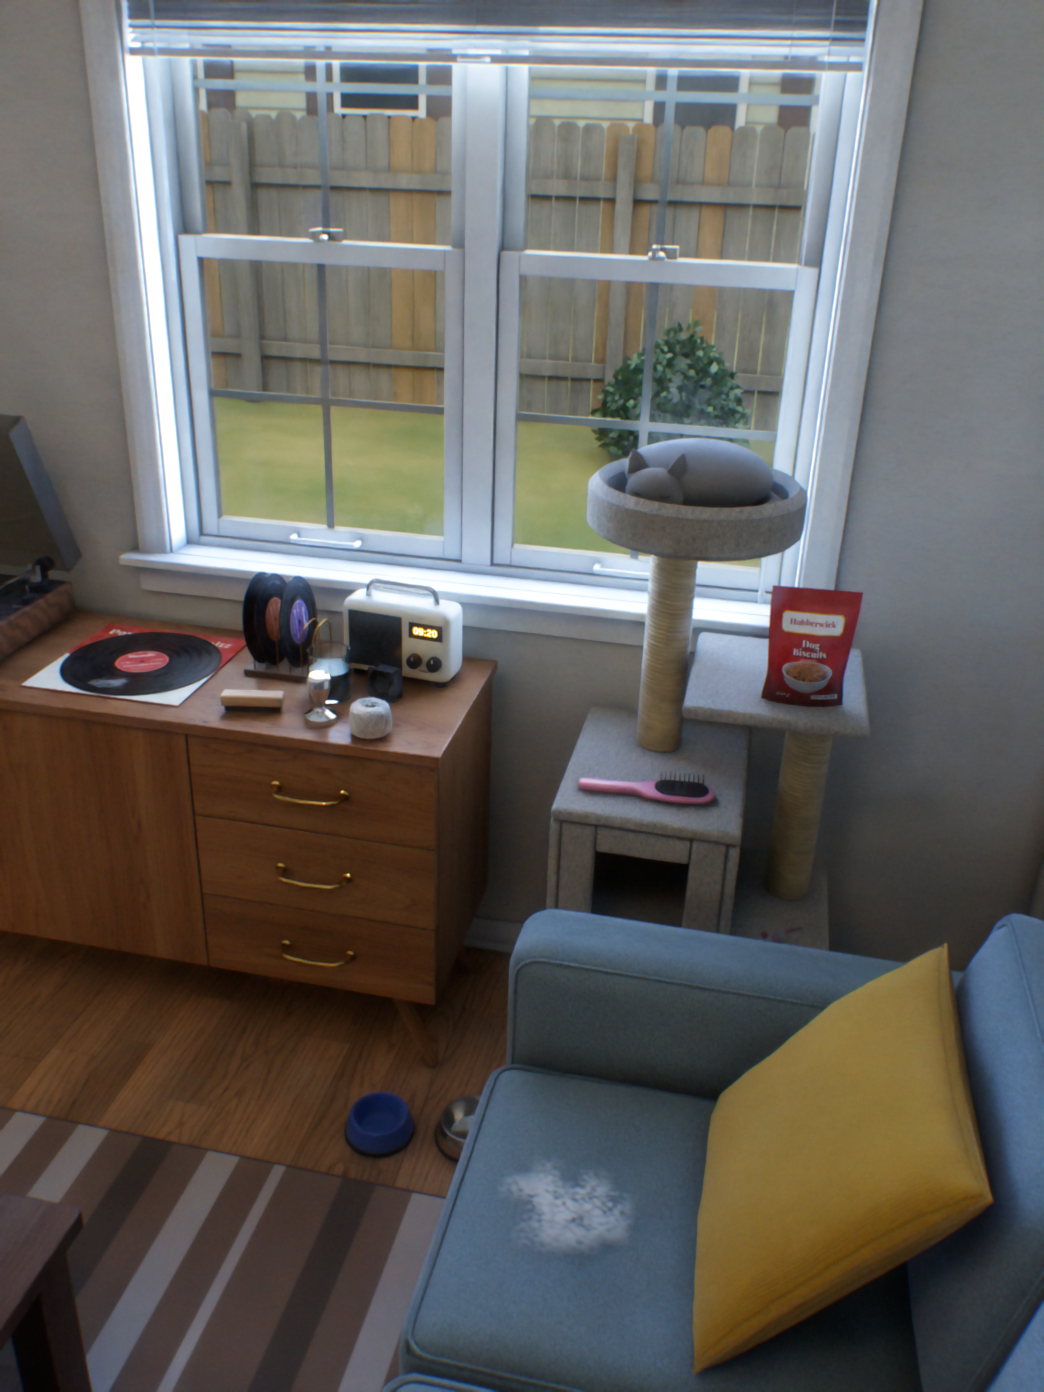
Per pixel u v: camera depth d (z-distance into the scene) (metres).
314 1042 2.431
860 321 2.013
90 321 2.332
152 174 2.248
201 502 2.527
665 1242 1.512
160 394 2.374
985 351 2.005
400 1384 1.342
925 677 2.259
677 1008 1.728
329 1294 1.904
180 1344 1.818
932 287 1.982
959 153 1.895
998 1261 1.188
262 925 2.255
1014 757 2.286
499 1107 1.722
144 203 2.233
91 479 2.475
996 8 1.806
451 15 1.981
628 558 2.378
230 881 2.228
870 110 1.889
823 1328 1.405
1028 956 1.418
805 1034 1.532
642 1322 1.410
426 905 2.151
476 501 2.380
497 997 2.574
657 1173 1.612
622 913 2.215
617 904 2.241
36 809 2.259
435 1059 2.377
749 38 1.901
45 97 2.173
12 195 2.262
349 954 2.229
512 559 2.426
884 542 2.172
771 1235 1.313
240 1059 2.381
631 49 1.947
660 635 2.106
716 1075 1.761
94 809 2.228
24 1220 1.502
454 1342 1.388
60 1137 2.179
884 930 2.503
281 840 2.162
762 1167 1.389
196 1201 2.059
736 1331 1.316
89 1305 1.873
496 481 2.365
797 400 2.177
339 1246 1.986
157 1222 2.018
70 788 2.220
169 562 2.454
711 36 1.914
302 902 2.211
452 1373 1.368
